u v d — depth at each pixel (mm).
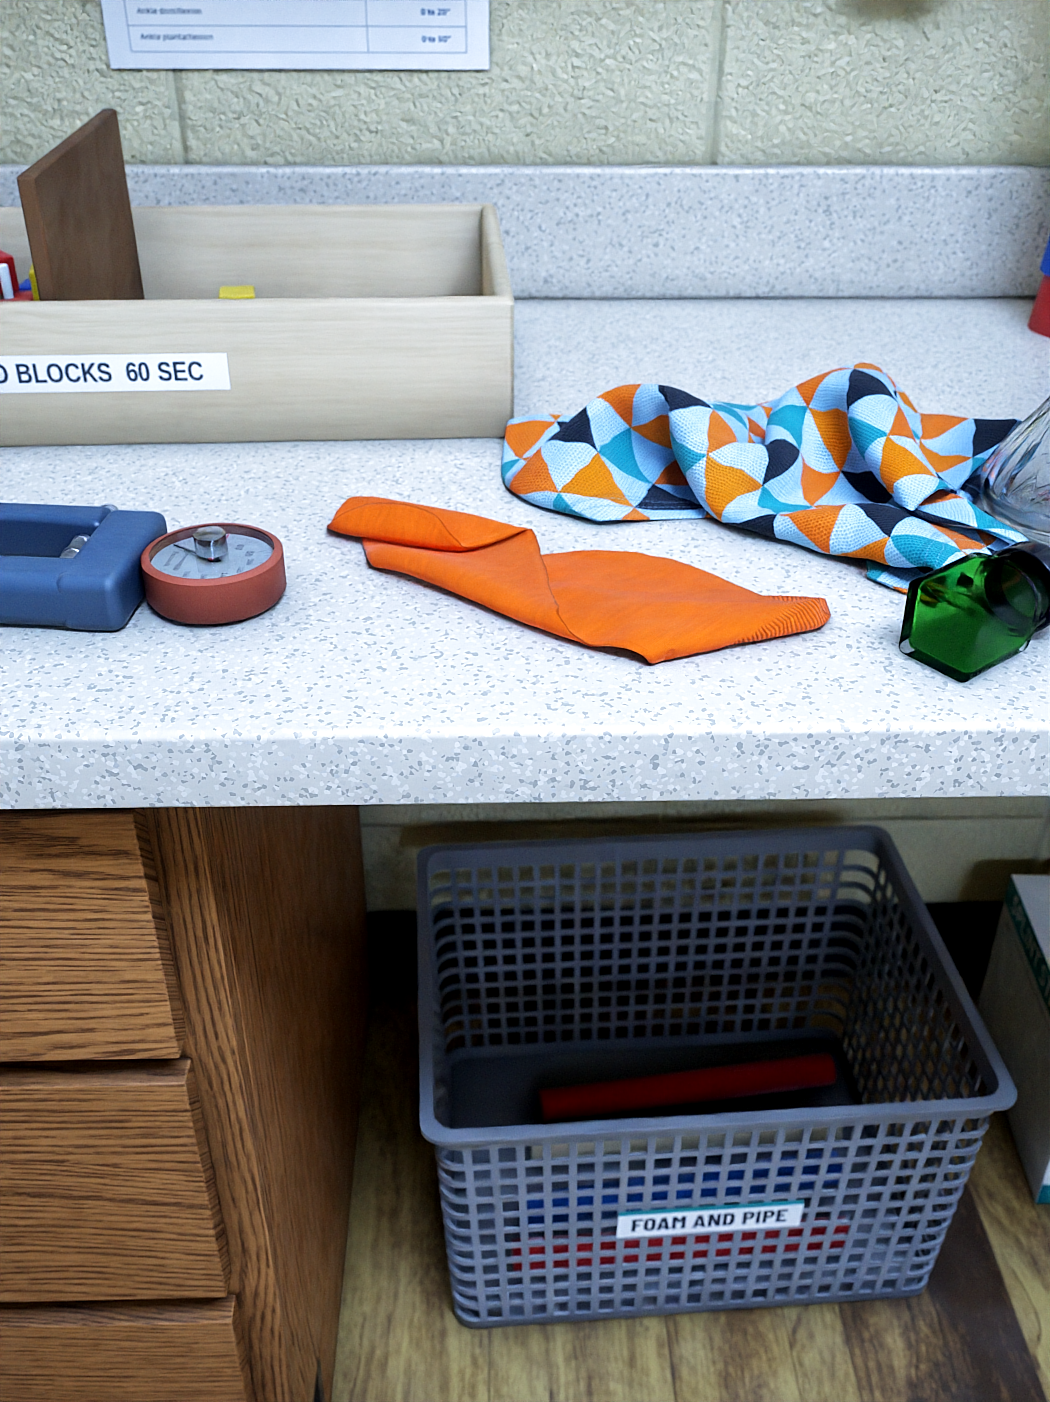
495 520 693
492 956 1469
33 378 775
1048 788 567
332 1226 1103
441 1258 1193
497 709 556
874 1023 1297
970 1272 1184
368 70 990
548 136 1019
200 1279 779
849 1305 1156
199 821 625
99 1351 814
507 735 545
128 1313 806
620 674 581
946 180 1026
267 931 803
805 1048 1401
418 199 1022
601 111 1010
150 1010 661
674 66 995
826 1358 1116
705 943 1338
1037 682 577
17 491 742
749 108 1012
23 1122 702
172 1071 697
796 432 735
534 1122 1317
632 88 1002
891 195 1031
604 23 978
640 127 1017
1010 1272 1184
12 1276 772
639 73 997
